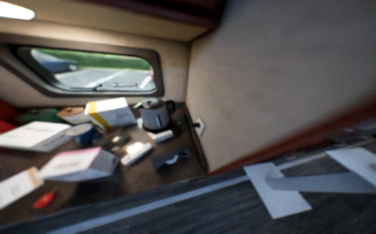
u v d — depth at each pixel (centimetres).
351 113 6.0
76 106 55.7
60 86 50.4
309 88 7.8
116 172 31.5
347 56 6.1
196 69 39.4
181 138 47.2
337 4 6.3
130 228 63.3
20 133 34.6
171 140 45.5
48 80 46.6
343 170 116.2
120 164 33.8
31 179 27.5
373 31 5.3
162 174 32.3
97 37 36.4
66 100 53.3
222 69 20.3
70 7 17.6
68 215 65.6
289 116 9.3
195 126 35.8
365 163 47.0
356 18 5.7
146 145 38.6
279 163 116.3
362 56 5.6
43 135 34.8
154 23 21.7
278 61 9.9
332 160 127.8
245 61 14.1
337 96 6.5
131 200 75.1
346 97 6.2
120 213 68.6
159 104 41.3
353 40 5.8
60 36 34.2
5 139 32.0
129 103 64.2
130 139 43.7
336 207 83.6
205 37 28.1
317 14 7.2
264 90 11.6
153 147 41.2
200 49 33.0
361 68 5.7
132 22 22.8
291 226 71.1
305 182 66.9
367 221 77.5
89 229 61.4
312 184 63.5
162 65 49.4
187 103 66.7
